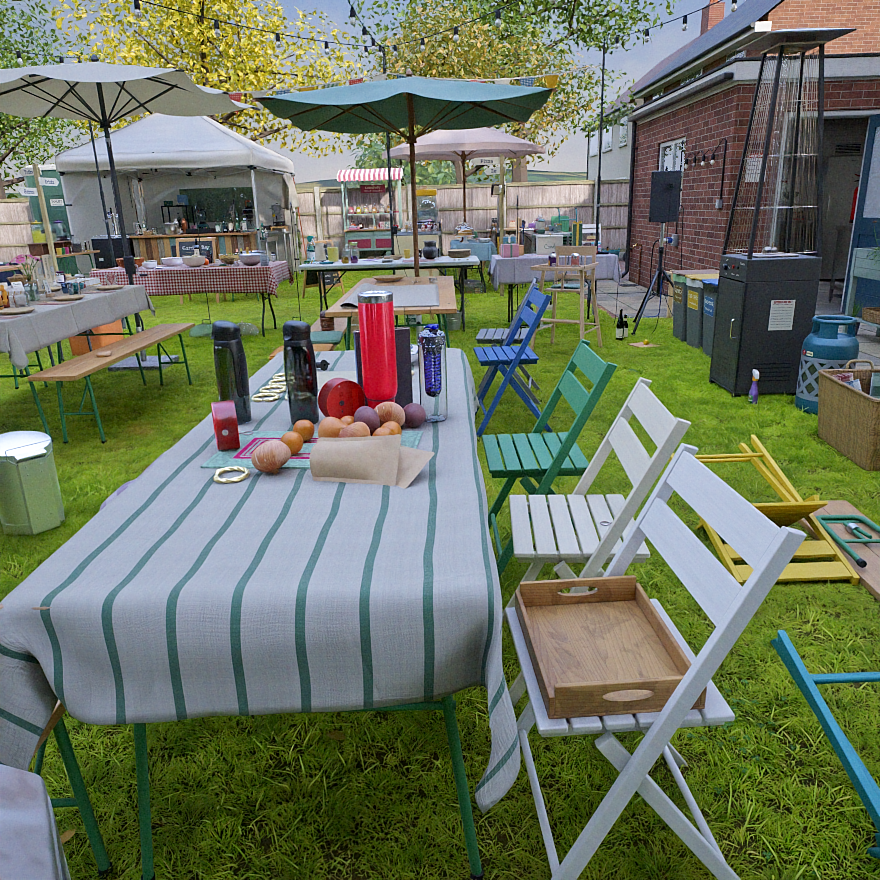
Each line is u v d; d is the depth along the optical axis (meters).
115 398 5.136
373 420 1.624
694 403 4.618
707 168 8.071
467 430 1.698
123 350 4.515
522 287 10.789
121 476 3.592
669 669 1.301
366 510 1.279
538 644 1.387
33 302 4.546
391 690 1.022
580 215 15.224
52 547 2.835
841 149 10.151
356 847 1.494
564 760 1.686
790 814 1.541
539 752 1.726
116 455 3.968
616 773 1.626
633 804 1.559
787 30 4.012
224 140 11.213
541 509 2.014
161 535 1.205
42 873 0.422
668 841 1.462
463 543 1.131
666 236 9.634
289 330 1.713
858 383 3.628
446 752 1.745
